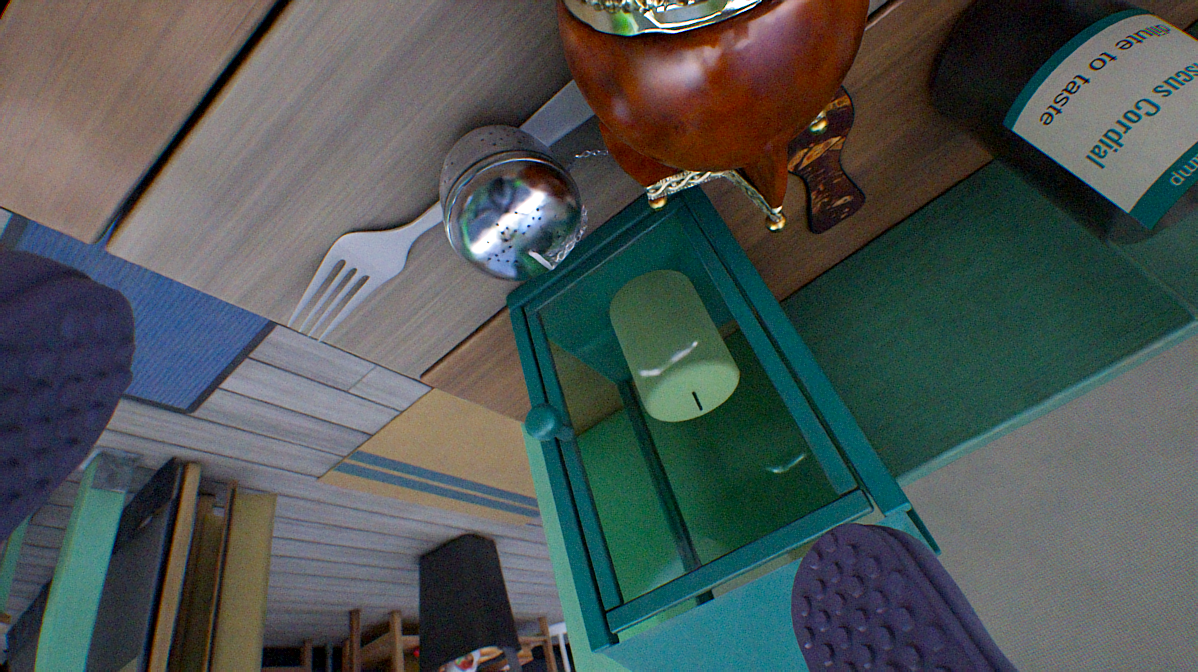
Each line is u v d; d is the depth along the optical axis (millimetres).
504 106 210
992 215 296
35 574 1816
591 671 405
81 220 196
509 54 196
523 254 189
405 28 180
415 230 232
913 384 287
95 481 1418
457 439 1900
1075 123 194
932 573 76
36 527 1634
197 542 1640
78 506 1389
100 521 1382
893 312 307
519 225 181
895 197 310
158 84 172
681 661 173
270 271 234
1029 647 407
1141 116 177
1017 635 415
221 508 1828
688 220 236
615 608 182
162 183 195
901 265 315
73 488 1552
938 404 276
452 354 307
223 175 199
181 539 1468
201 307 1221
